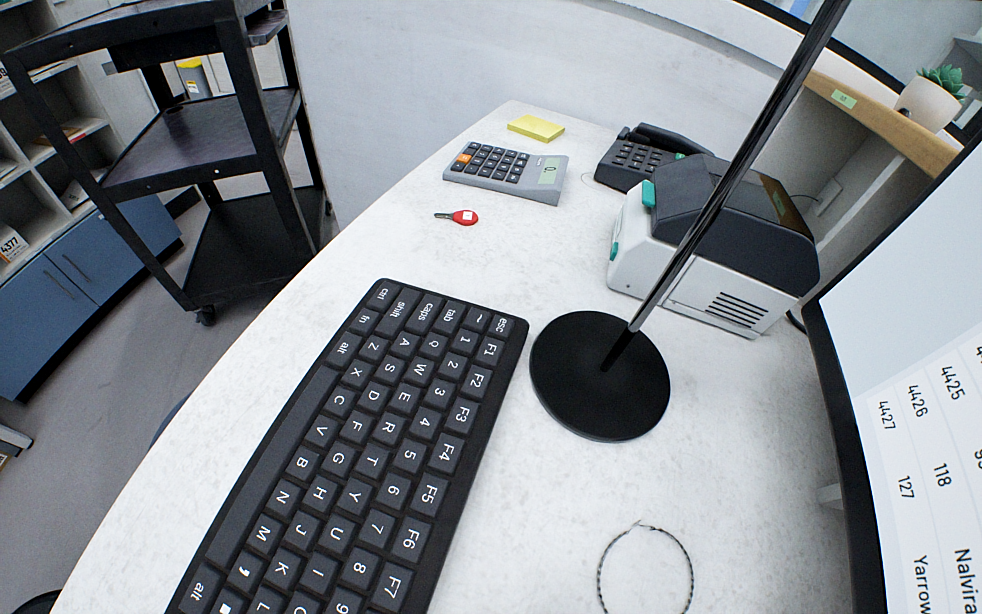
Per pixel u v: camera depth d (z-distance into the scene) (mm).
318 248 1181
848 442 138
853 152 457
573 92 577
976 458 76
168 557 129
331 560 140
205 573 120
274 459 162
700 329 318
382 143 766
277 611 120
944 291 105
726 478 232
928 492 90
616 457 227
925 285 115
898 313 128
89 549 113
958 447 84
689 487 223
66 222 721
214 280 1008
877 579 96
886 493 107
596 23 470
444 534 162
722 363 298
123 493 137
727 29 411
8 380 602
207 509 151
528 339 269
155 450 157
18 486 561
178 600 112
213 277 1014
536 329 277
